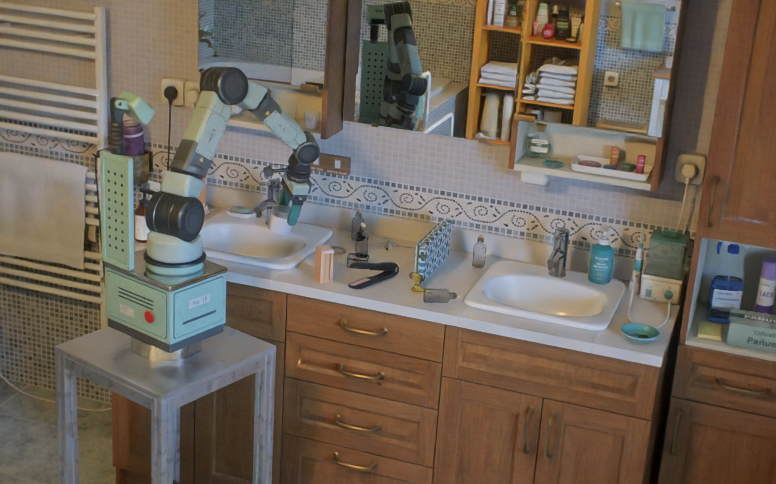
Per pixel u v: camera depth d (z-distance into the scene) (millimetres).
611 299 3515
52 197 4240
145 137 4172
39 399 4572
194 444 3844
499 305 3418
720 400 3394
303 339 3585
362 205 3970
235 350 3285
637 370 3258
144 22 4041
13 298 4578
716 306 3515
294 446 3710
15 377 4691
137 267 3164
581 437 3377
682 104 3524
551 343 3297
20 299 4569
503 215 3813
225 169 4103
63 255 4305
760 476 3425
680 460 3489
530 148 3664
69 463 3343
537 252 3793
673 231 3529
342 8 3732
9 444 4250
